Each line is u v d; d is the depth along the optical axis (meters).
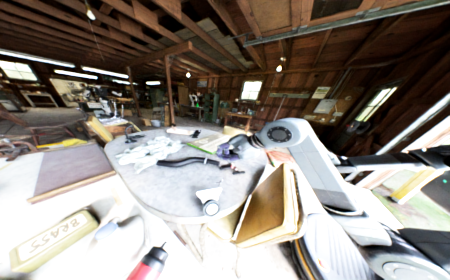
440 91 1.134
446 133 0.946
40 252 0.348
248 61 2.831
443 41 1.262
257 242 0.360
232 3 1.770
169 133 1.095
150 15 1.581
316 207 1.059
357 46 1.989
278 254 0.693
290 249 0.723
